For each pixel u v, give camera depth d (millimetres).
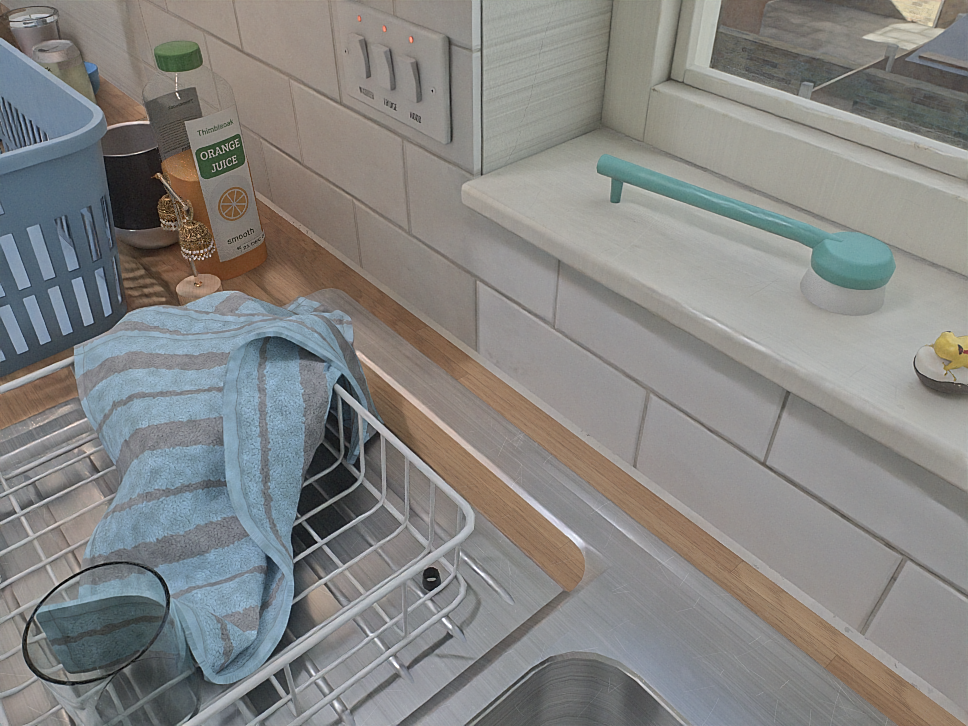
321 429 581
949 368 417
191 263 794
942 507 438
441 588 543
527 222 584
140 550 535
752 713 487
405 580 460
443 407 702
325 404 579
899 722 485
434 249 738
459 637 534
